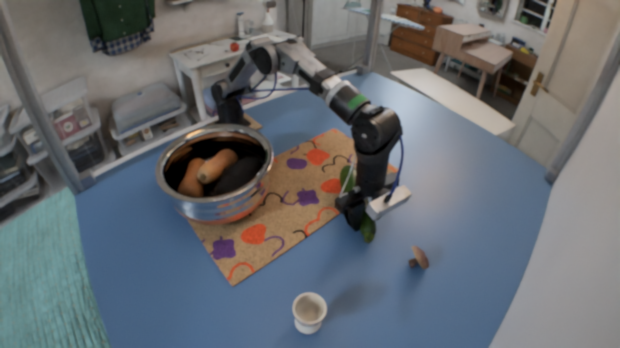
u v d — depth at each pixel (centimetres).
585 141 53.9
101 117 174.2
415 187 68.4
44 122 45.0
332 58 387.5
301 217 59.6
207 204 50.5
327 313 44.8
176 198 47.6
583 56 84.8
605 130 39.8
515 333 32.6
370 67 120.7
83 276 74.0
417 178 70.9
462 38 229.0
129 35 139.4
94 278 44.5
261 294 46.8
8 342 48.2
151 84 191.5
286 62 48.5
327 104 46.7
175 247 52.4
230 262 50.7
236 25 212.8
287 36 214.2
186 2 167.2
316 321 37.1
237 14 200.7
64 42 123.6
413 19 382.9
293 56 47.2
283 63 49.8
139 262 48.8
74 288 69.4
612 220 22.9
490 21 323.7
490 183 71.0
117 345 36.0
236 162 62.7
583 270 24.4
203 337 40.0
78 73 143.1
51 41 116.0
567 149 67.6
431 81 156.9
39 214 89.9
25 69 36.0
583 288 21.9
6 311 55.3
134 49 165.4
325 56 392.7
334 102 45.0
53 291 66.6
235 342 40.0
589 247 26.1
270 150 58.5
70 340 56.6
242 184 59.1
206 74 176.8
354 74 119.7
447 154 79.6
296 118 89.2
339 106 44.7
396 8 434.7
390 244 55.8
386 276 50.4
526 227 59.3
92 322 63.1
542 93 115.7
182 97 213.3
